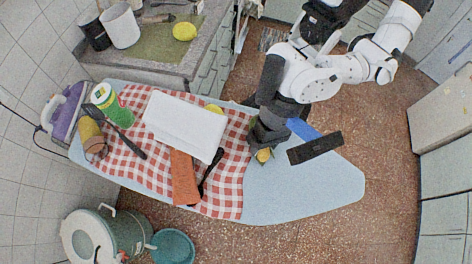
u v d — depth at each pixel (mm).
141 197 1255
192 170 492
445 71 1862
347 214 1304
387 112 1724
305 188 530
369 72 366
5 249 233
